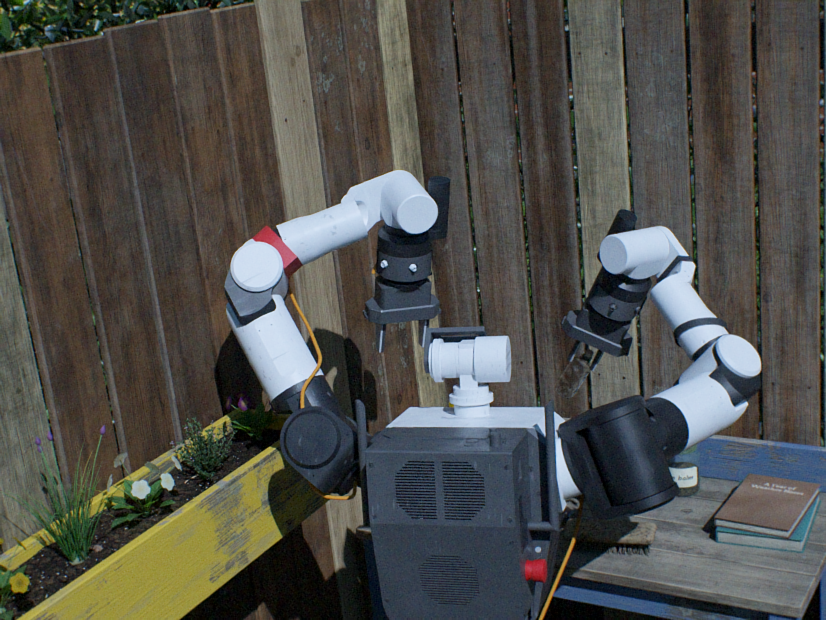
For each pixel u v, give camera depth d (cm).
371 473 165.0
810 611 254.3
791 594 207.7
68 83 177.0
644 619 275.3
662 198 241.6
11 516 173.3
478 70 252.2
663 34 231.1
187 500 187.0
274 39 217.8
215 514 183.7
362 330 248.9
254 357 186.7
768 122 226.7
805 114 222.9
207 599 213.0
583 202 250.2
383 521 165.6
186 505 179.3
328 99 233.0
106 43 184.1
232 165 209.8
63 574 166.7
